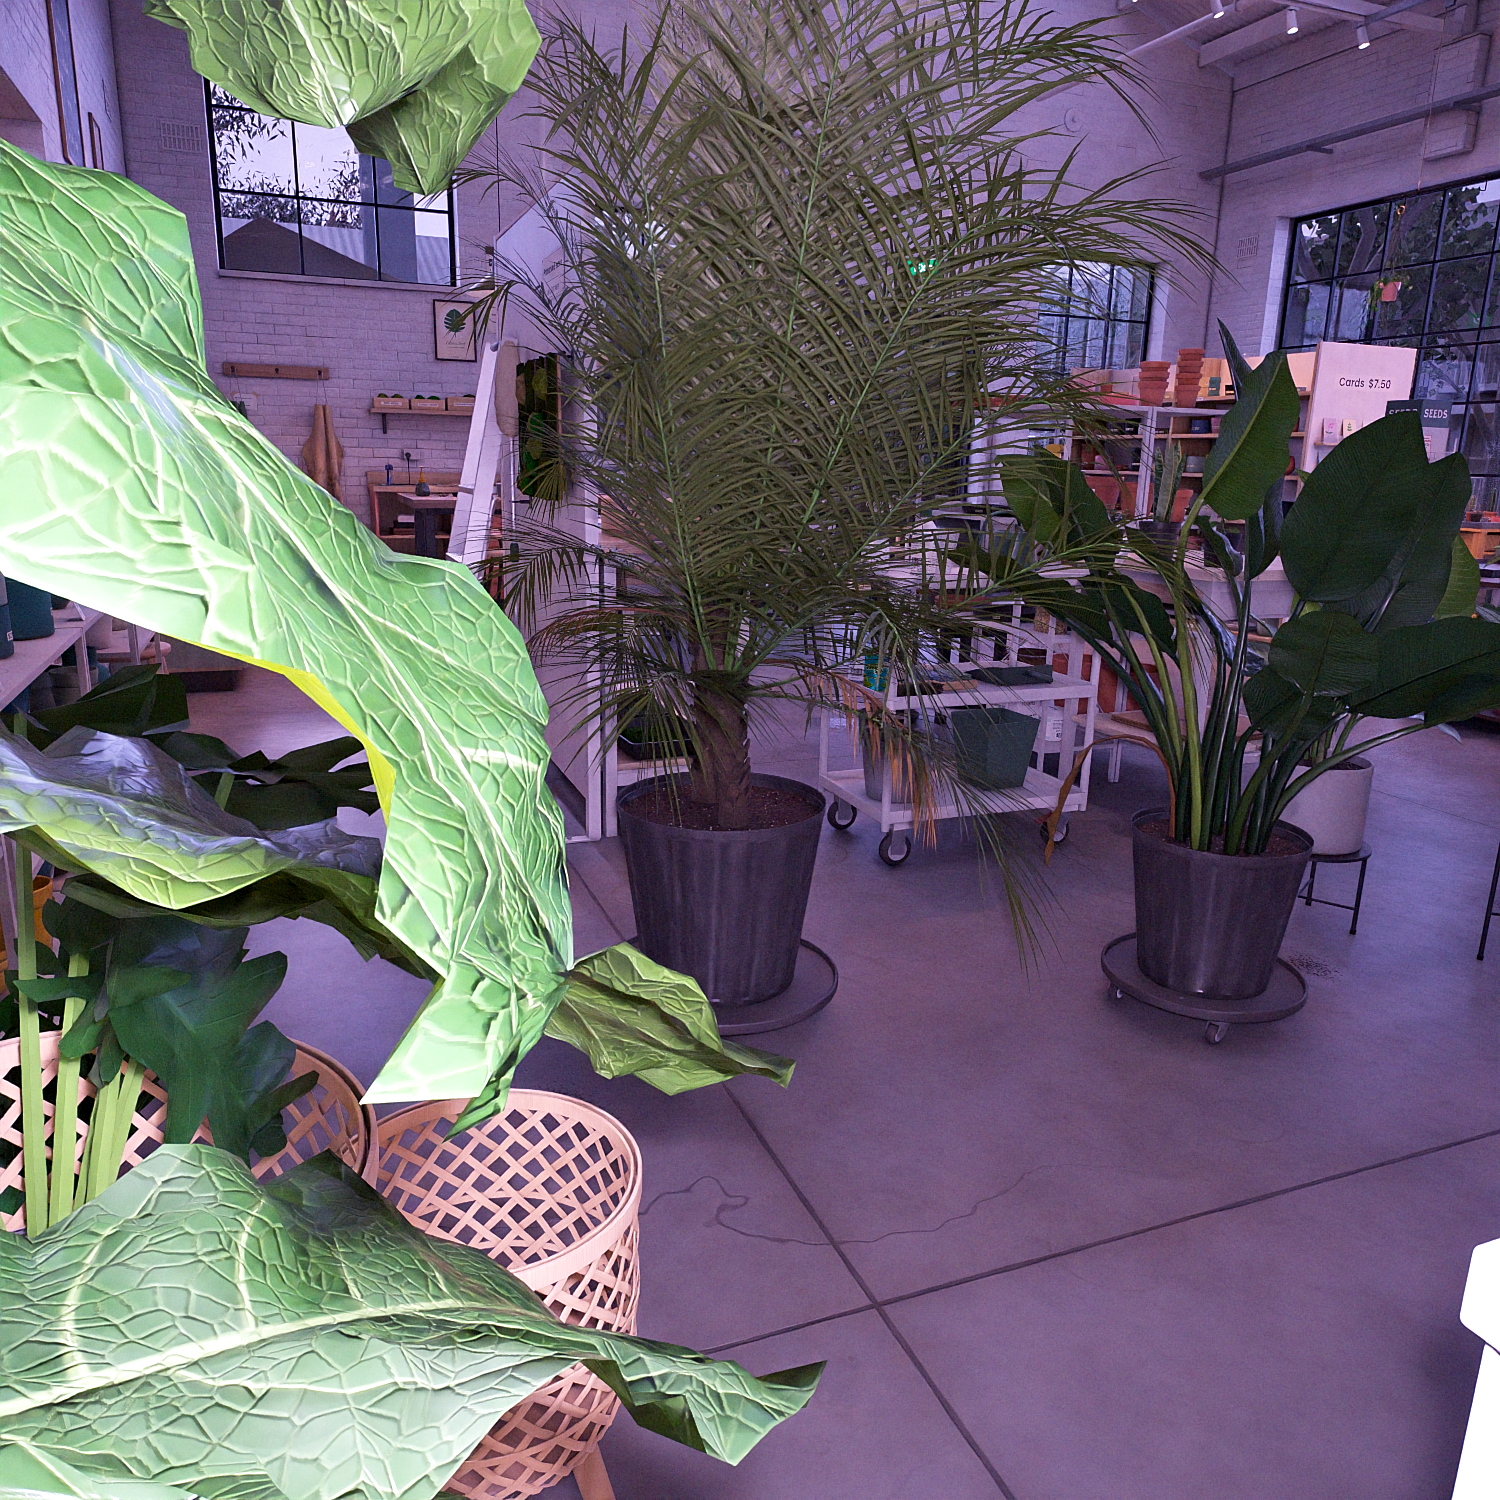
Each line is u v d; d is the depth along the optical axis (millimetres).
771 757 4521
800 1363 1490
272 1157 752
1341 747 2860
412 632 234
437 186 399
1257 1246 1736
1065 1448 1370
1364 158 9131
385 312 8171
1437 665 2089
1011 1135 2008
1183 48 10019
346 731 4775
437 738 197
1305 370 7380
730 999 2283
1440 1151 1991
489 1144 1046
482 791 212
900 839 3308
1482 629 2008
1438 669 2090
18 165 193
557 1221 1754
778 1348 1514
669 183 1581
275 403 8048
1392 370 7059
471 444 4319
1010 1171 1906
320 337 8057
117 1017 535
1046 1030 2385
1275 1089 2178
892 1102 2103
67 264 192
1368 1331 1569
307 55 280
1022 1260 1693
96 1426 166
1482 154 8244
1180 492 4146
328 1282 246
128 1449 164
